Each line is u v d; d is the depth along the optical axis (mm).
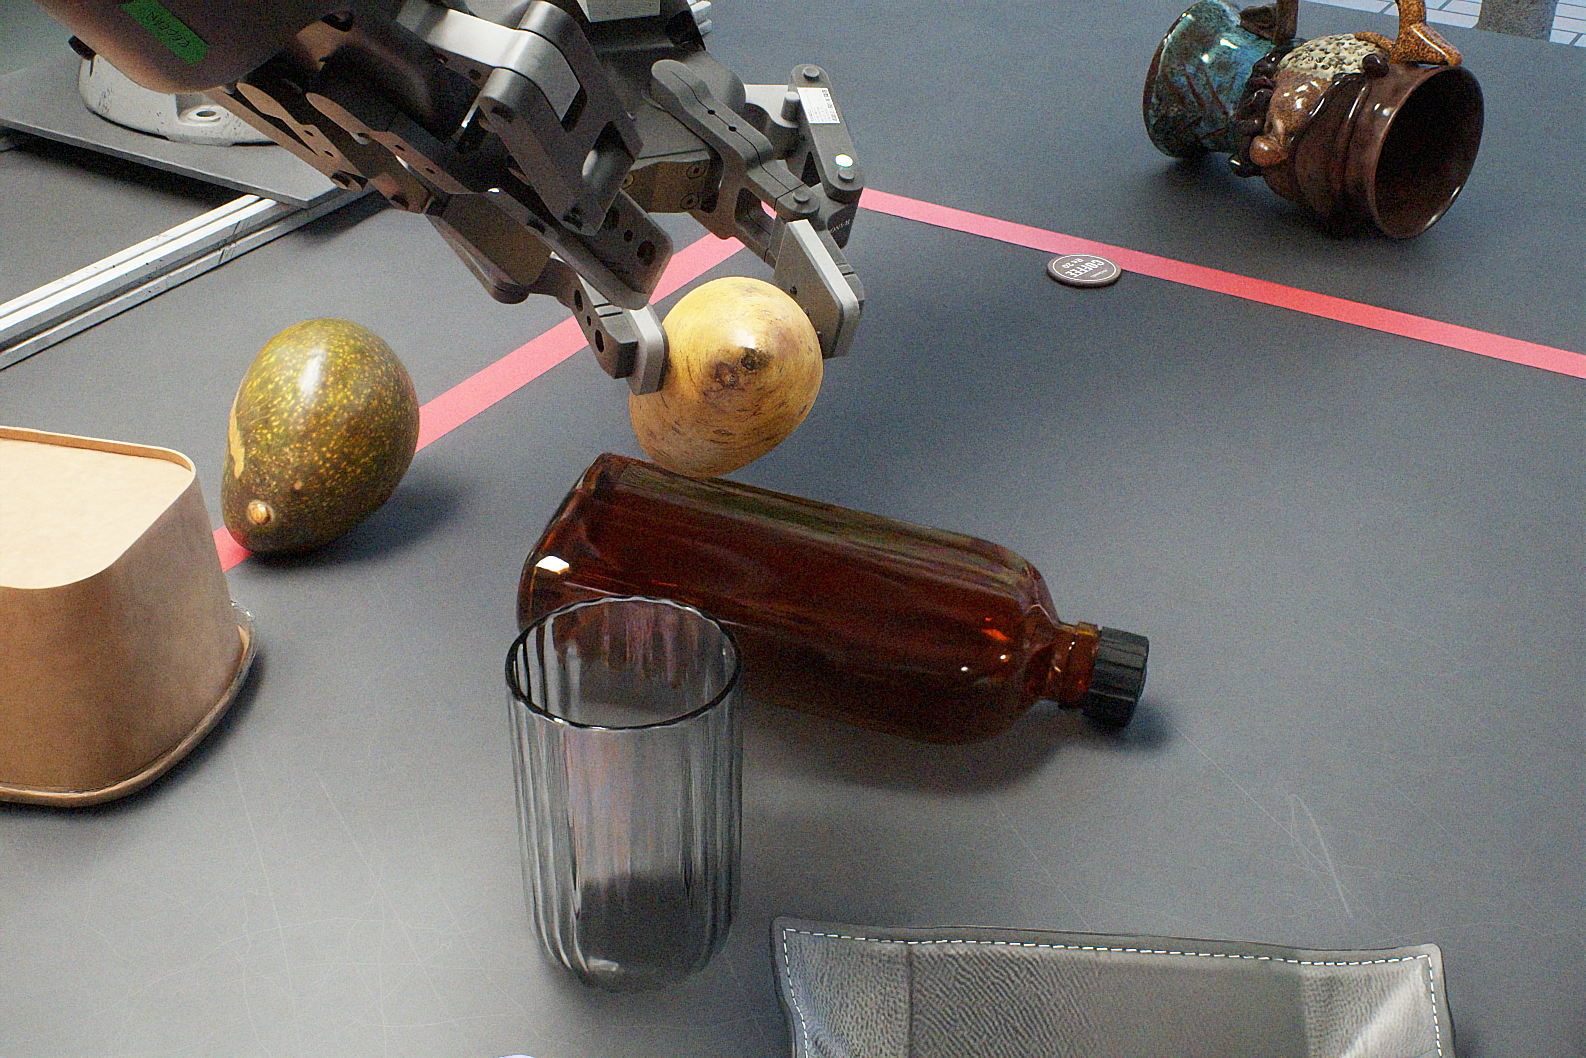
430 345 933
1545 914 608
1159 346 942
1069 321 964
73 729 629
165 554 646
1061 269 1010
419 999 571
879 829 638
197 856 623
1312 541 792
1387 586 765
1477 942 597
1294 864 626
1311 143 1017
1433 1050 524
